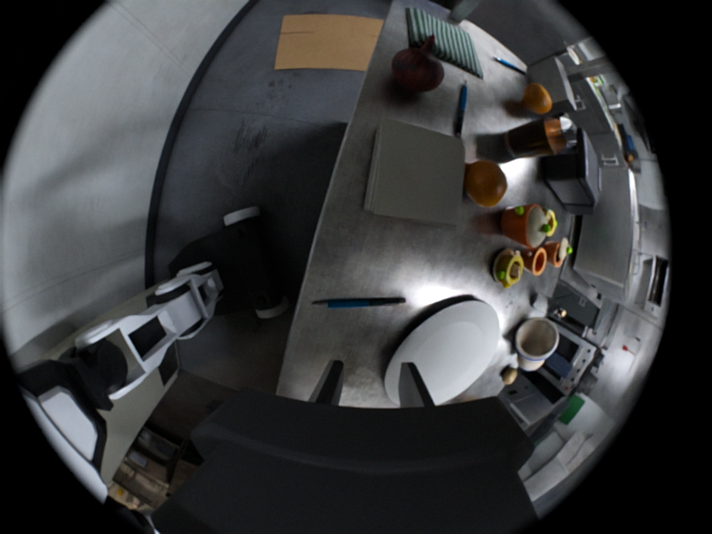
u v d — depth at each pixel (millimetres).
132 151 666
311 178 1111
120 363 268
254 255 984
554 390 1196
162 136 854
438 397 349
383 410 51
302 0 770
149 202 959
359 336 312
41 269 211
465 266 301
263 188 1104
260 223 1142
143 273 1036
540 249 264
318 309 298
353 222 276
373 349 319
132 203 805
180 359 1304
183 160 1024
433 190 228
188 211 1094
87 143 346
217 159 1046
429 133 213
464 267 301
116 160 577
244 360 1321
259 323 1265
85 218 474
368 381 334
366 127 251
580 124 568
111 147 508
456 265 299
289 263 1198
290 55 917
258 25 823
